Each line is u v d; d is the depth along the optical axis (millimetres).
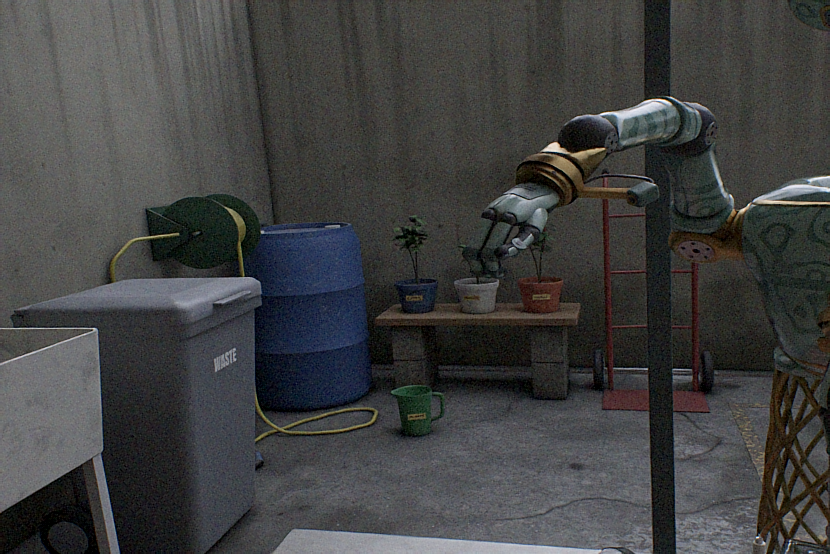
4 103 2390
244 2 3916
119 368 2103
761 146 3543
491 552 946
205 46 3538
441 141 3872
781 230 982
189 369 2085
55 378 1696
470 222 3927
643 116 820
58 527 2238
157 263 3132
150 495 2194
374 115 3923
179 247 3084
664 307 1726
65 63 2652
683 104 870
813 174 3519
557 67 3671
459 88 3796
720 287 3716
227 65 3729
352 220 4071
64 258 2622
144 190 3060
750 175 3579
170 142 3243
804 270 963
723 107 3544
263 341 3456
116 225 2889
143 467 2174
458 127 3838
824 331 716
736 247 1044
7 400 1567
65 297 2186
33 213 2492
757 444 2868
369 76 3886
